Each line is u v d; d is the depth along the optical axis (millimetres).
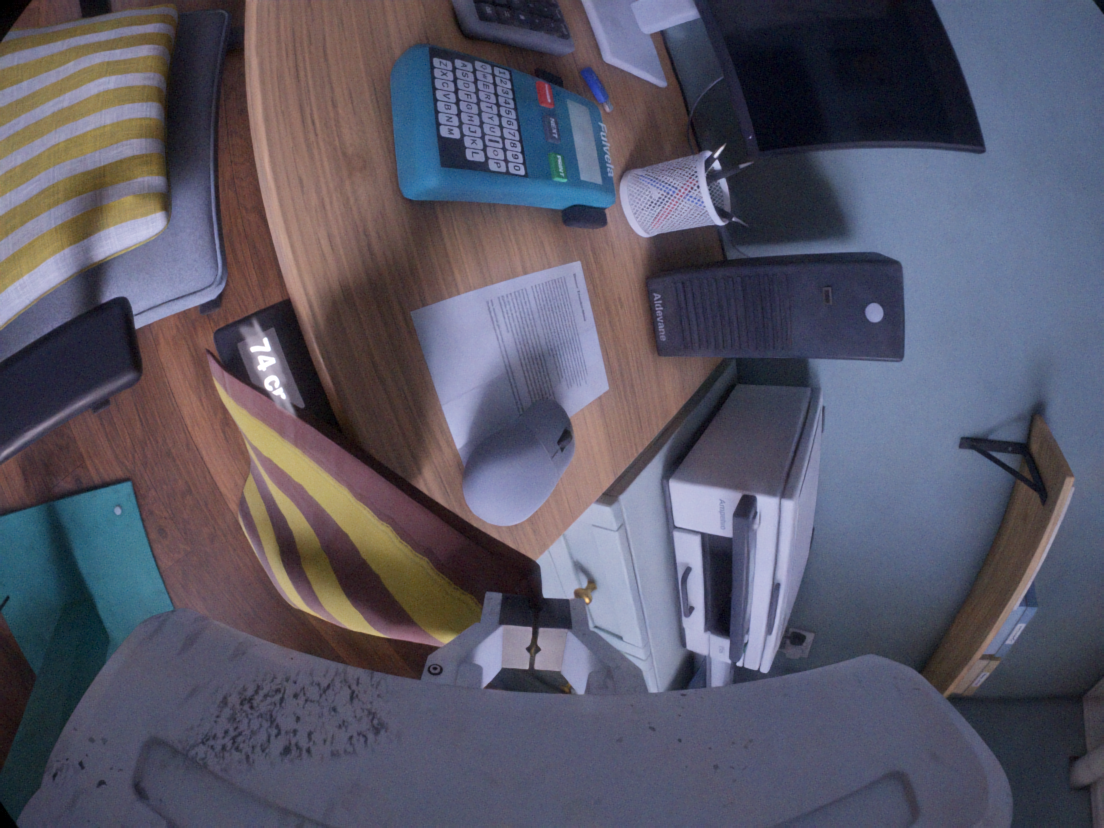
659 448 541
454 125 189
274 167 149
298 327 198
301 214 168
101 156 119
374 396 217
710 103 568
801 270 313
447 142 188
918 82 201
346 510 162
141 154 161
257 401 166
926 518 642
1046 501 310
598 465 391
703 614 609
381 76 180
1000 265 361
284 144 149
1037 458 365
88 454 396
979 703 574
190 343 579
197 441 608
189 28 152
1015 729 372
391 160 202
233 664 54
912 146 257
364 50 164
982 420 490
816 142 331
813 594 931
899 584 738
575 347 351
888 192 458
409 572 142
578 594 543
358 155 185
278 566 203
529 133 233
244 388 166
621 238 396
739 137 576
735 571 468
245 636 64
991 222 340
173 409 561
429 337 241
